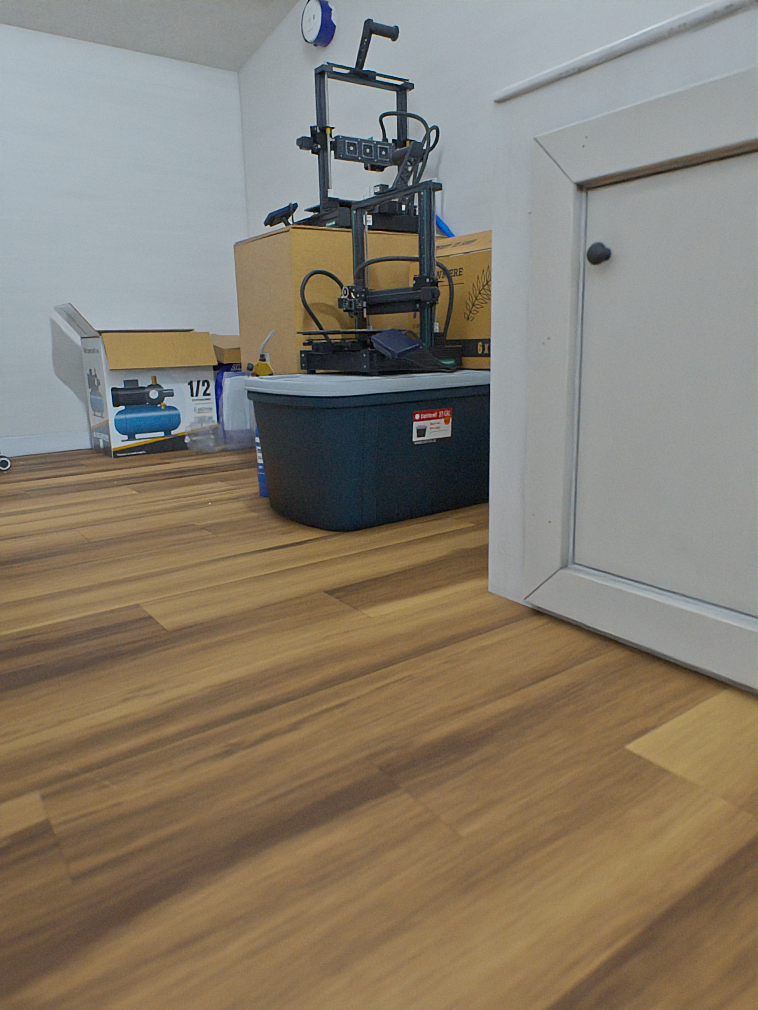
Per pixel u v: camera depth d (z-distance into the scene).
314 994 0.555
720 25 0.897
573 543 1.228
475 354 2.126
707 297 0.966
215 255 3.778
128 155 3.443
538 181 1.138
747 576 0.979
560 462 1.189
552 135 1.103
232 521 2.034
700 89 0.906
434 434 1.970
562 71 1.086
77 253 3.385
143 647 1.201
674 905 0.631
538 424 1.216
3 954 0.599
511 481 1.324
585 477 1.182
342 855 0.704
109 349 3.108
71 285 3.393
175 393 3.356
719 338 0.961
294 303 2.240
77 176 3.329
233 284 3.863
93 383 3.326
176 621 1.310
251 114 3.632
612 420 1.121
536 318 1.184
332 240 2.279
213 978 0.571
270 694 1.029
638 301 1.052
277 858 0.702
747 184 0.901
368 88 2.826
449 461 2.032
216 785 0.821
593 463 1.164
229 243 3.811
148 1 3.020
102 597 1.446
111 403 3.194
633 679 1.045
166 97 3.500
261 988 0.561
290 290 2.246
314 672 1.094
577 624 1.244
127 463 3.086
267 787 0.815
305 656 1.150
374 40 2.751
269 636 1.232
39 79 3.174
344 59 2.925
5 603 1.426
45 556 1.741
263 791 0.808
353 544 1.773
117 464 3.067
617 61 1.020
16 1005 0.552
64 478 2.773
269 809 0.776
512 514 1.335
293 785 0.817
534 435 1.228
